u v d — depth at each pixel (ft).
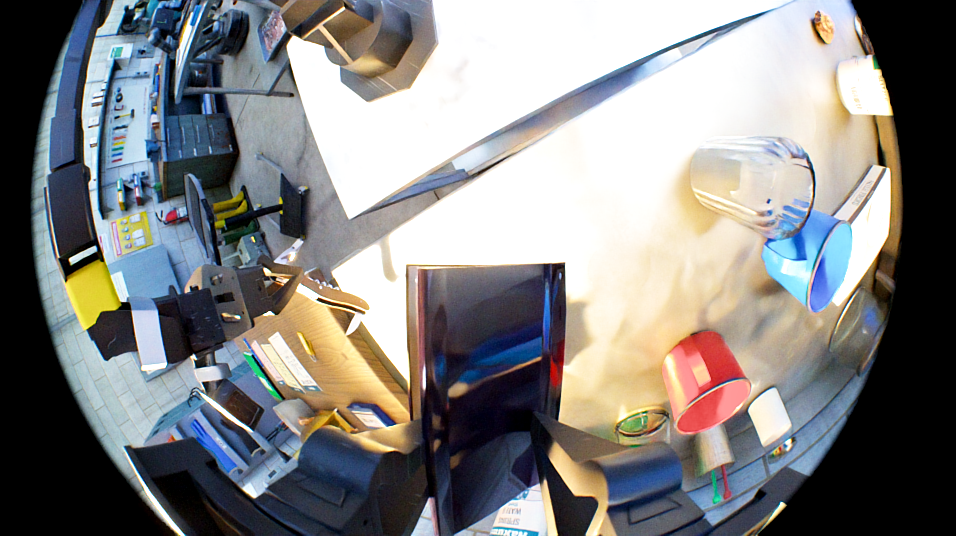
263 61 4.078
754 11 0.457
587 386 0.796
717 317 0.566
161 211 4.292
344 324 1.267
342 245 5.189
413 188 2.166
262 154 5.697
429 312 0.216
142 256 3.206
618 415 0.773
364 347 1.290
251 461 1.877
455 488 0.190
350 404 1.491
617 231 0.659
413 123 1.253
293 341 1.585
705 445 0.516
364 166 1.422
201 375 0.317
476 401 0.236
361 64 1.043
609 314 0.714
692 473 0.530
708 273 0.566
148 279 3.192
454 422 0.213
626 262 0.665
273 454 2.283
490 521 0.931
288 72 4.818
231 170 6.765
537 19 0.931
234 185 7.000
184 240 4.992
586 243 0.698
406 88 1.197
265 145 5.665
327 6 0.766
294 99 4.882
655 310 0.654
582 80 0.939
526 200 0.735
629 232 0.646
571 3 0.857
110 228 2.409
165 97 3.865
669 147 0.555
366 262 1.021
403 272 0.958
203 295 0.410
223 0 6.059
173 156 4.063
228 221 3.886
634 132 0.585
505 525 0.636
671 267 0.614
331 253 5.403
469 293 0.255
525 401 0.284
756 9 0.443
